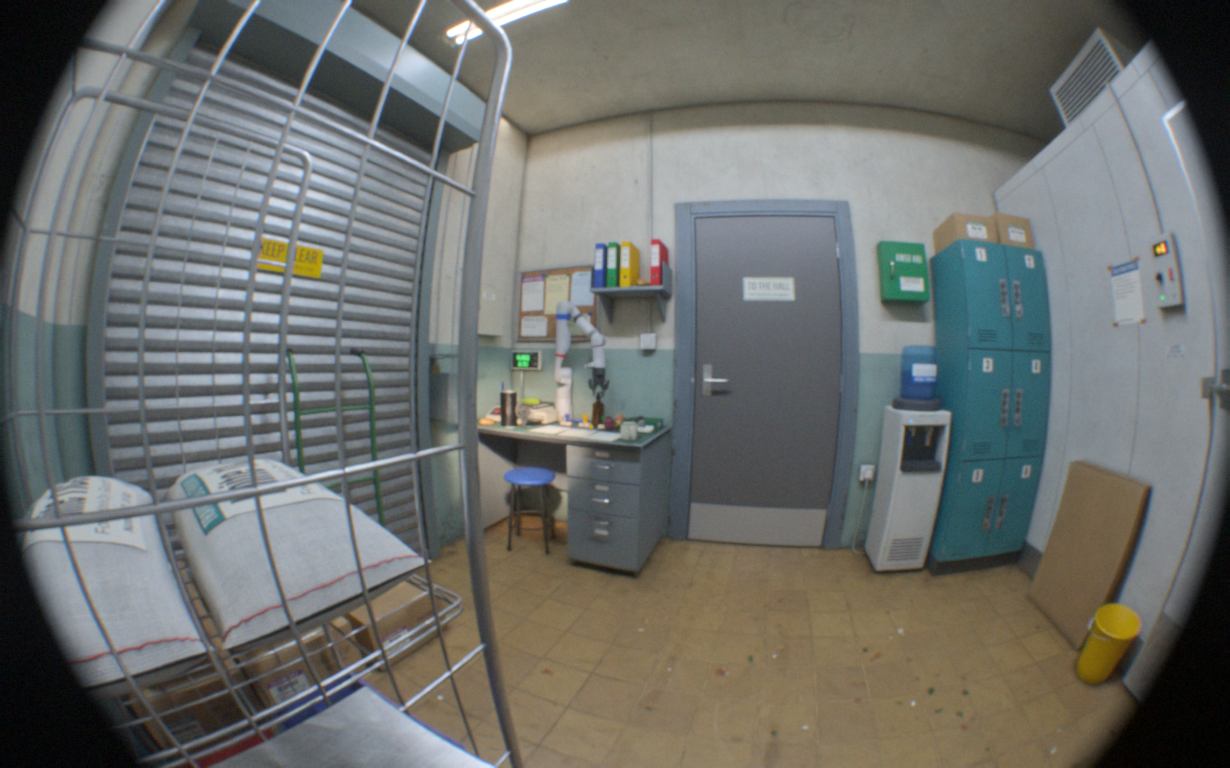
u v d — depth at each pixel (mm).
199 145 632
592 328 2380
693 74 1959
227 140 742
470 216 434
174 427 681
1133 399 513
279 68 837
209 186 729
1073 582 600
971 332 1378
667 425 2391
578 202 2604
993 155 1544
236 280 920
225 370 900
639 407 2452
